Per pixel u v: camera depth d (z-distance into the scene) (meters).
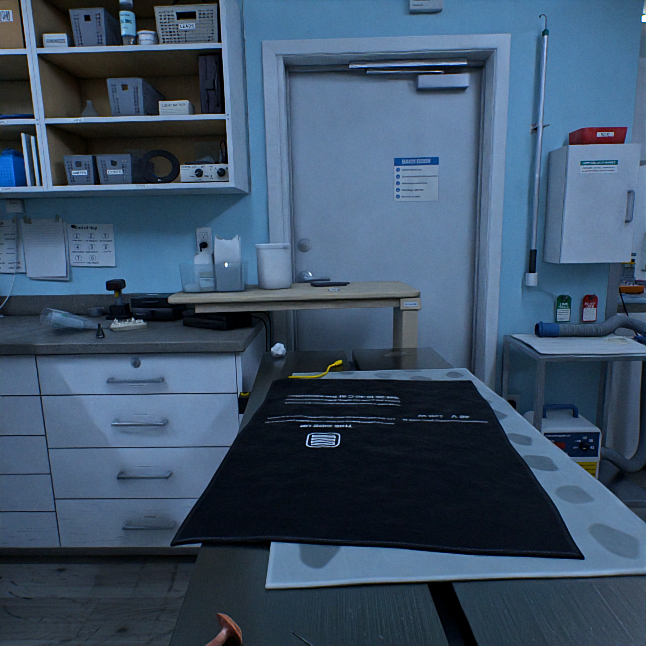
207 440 1.759
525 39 2.061
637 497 1.963
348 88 2.247
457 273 2.390
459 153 2.288
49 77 1.894
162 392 1.729
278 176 2.172
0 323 2.098
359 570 0.603
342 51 2.073
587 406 2.348
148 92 1.911
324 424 1.050
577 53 2.066
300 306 1.803
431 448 0.925
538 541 0.645
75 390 1.735
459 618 0.555
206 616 0.541
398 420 1.063
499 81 2.079
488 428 1.014
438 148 2.286
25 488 1.809
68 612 1.683
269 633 0.516
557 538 0.651
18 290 2.304
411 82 2.236
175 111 1.852
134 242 2.251
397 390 1.267
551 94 2.098
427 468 0.847
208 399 1.730
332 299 1.790
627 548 0.635
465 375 1.404
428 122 2.266
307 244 2.372
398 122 2.269
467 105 2.249
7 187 1.906
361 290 1.846
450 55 2.118
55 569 1.902
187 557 1.958
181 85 2.117
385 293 1.796
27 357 1.716
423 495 0.761
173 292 2.290
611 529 0.675
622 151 1.957
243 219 2.222
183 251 2.254
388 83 2.239
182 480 1.789
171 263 2.265
